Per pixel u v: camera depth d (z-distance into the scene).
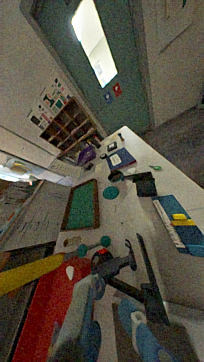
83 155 0.880
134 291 0.134
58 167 0.513
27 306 1.066
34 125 1.547
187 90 1.279
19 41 0.846
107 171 0.456
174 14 0.783
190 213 0.181
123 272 0.186
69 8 0.759
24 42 0.852
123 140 0.562
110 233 0.252
